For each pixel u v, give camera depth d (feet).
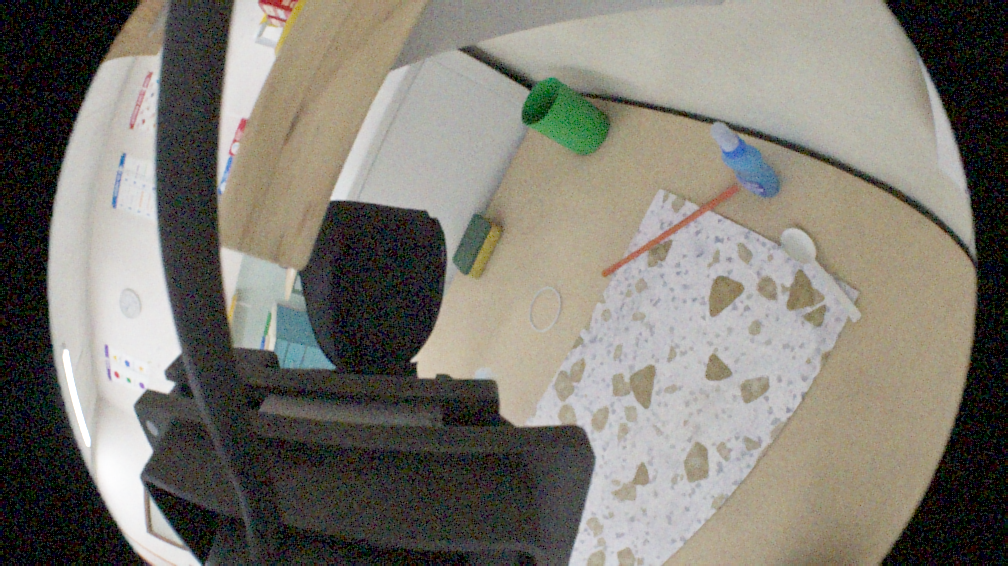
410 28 0.179
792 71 0.741
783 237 1.066
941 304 0.578
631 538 1.195
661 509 1.154
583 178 1.899
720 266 1.248
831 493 0.738
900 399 0.650
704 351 1.220
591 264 1.727
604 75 1.661
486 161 2.437
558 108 1.667
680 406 1.232
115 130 6.230
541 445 0.236
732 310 1.177
